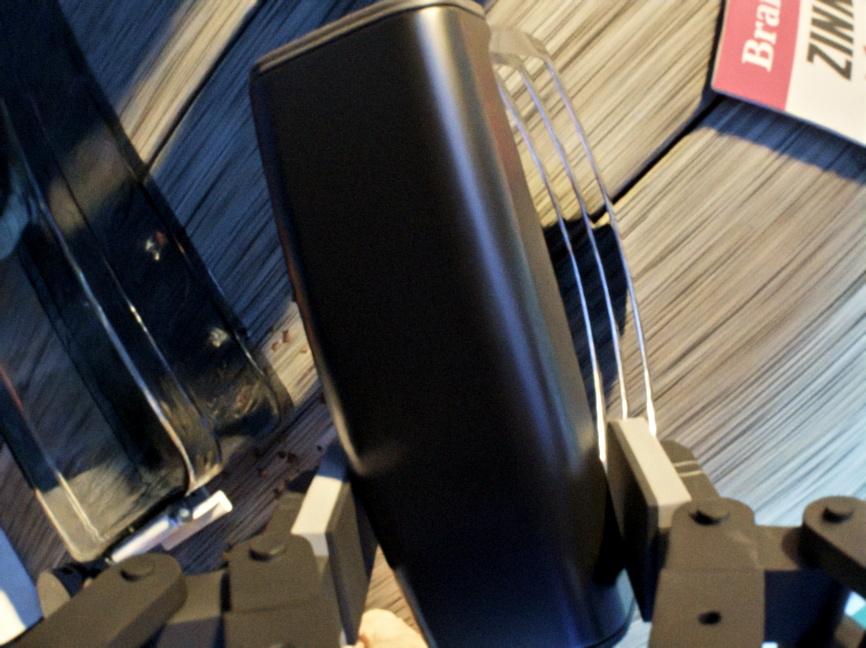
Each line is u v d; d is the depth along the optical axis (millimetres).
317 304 115
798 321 204
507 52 154
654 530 103
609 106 212
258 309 275
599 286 226
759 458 216
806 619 86
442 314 107
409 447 114
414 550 119
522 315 106
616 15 205
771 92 188
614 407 232
